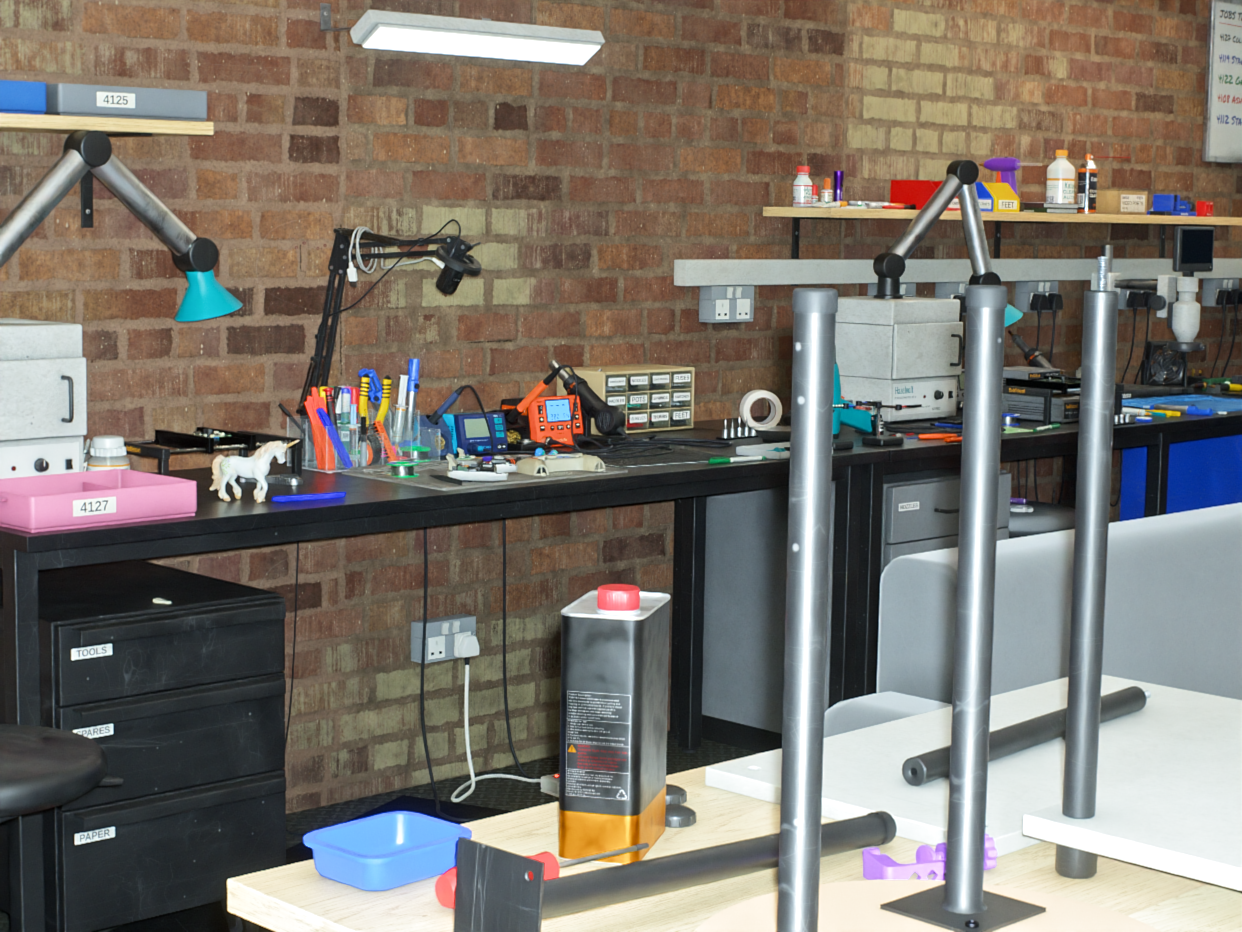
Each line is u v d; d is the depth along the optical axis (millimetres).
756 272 5193
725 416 5224
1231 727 2060
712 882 1610
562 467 4062
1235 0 6620
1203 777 1755
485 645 4761
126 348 4062
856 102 5449
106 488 3465
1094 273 6010
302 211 4309
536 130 4716
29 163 3885
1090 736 1620
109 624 3323
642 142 4944
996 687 2761
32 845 3298
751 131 5191
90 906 3357
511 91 4657
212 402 4207
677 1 4977
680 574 5058
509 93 4653
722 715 5069
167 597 3514
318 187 4331
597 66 4823
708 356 5164
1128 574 2968
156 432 3917
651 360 5032
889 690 2812
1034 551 2865
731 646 5032
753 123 5194
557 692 4923
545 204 4758
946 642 2740
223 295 3844
